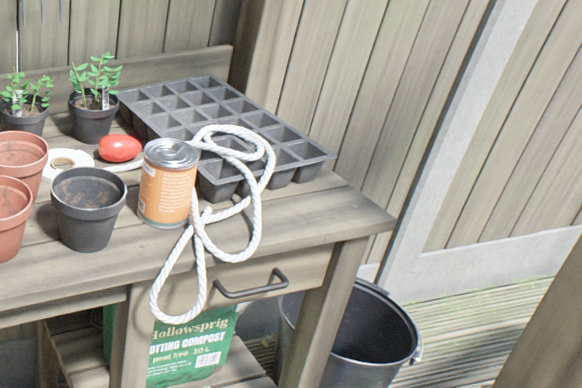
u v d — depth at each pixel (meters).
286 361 1.162
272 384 1.285
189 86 1.227
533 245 1.977
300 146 1.037
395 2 1.377
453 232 1.853
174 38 1.270
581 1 1.519
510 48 1.504
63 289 0.832
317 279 1.020
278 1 1.175
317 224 0.935
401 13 1.397
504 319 1.872
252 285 0.984
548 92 1.650
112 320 1.224
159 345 1.189
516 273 2.032
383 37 1.417
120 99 1.167
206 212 0.942
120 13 1.211
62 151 1.093
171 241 0.903
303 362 1.116
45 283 0.832
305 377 1.131
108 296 0.908
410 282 1.920
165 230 0.924
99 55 1.243
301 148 1.039
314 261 0.995
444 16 1.435
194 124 1.085
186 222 0.936
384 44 1.428
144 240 0.905
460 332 1.828
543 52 1.572
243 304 1.768
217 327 1.201
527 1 1.444
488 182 1.775
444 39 1.470
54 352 1.519
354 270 1.012
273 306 1.808
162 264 0.863
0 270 0.854
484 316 1.882
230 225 0.933
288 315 1.666
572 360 0.772
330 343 1.098
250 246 0.884
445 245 1.882
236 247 0.892
